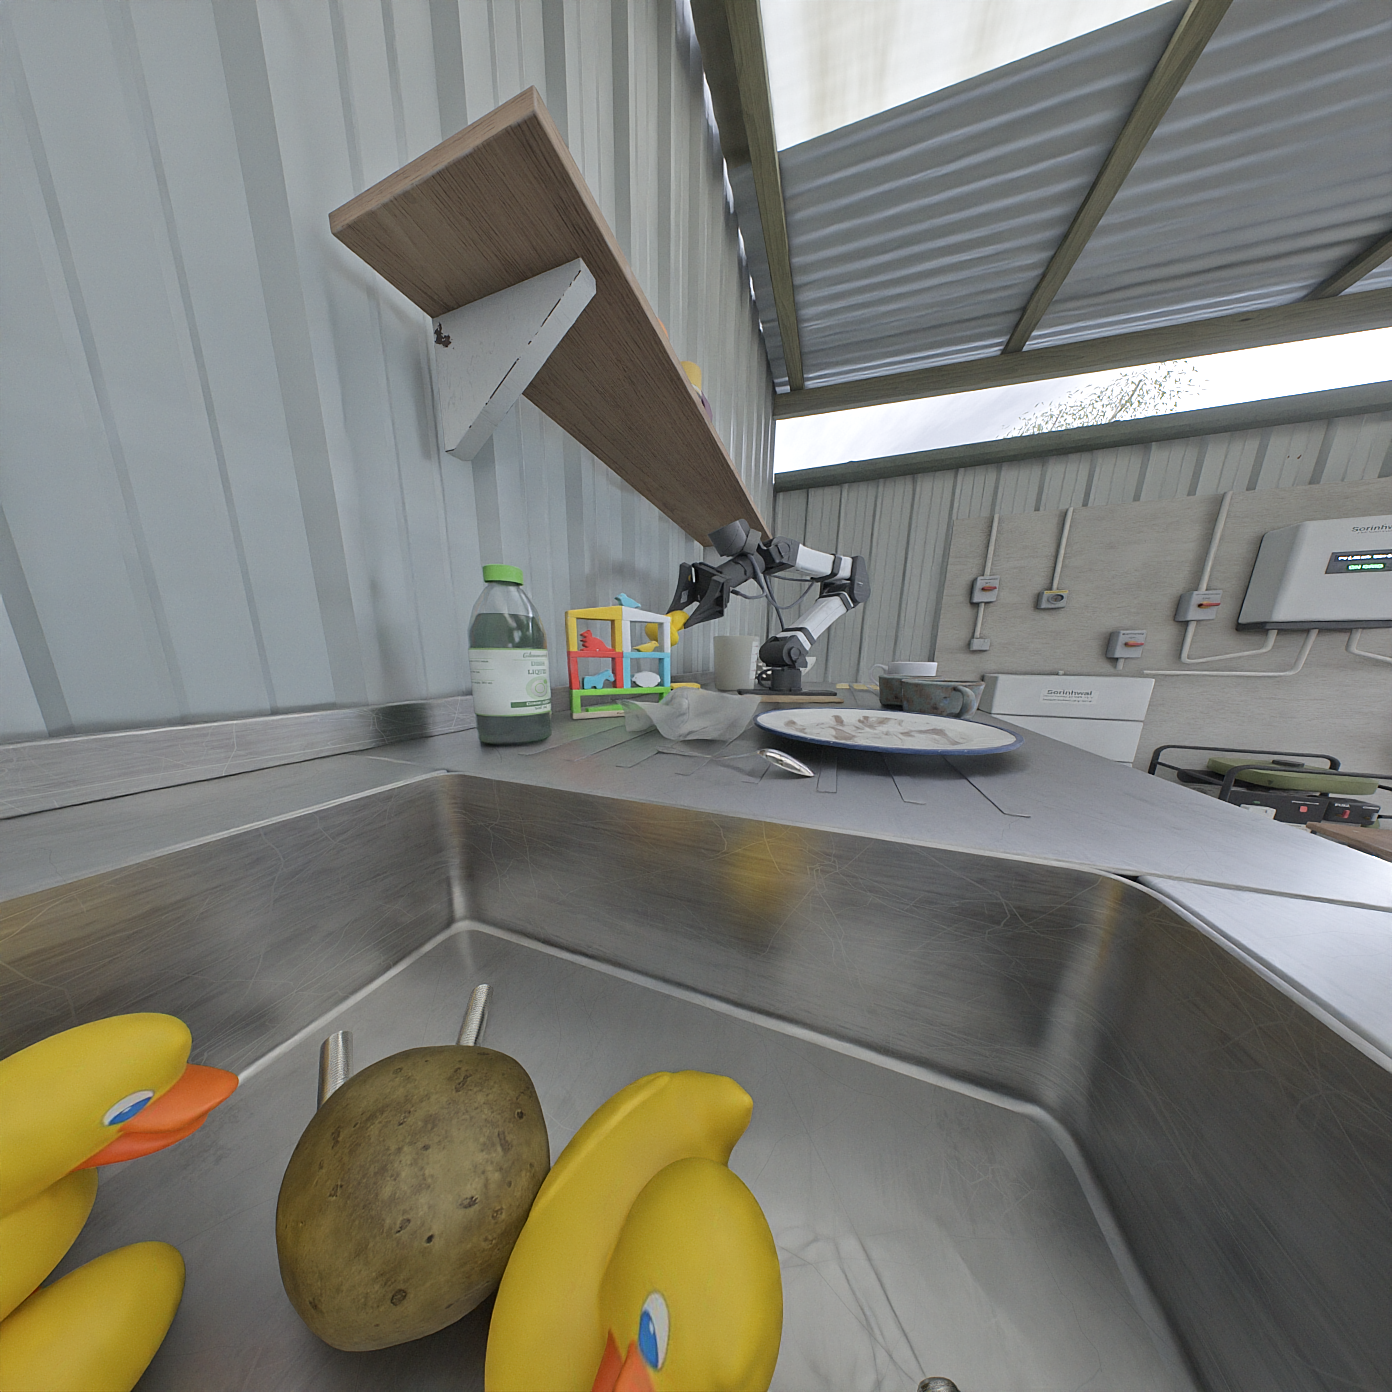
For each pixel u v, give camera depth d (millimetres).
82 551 252
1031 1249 136
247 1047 191
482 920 296
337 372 346
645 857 231
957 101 998
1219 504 1712
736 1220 101
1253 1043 104
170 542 284
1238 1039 108
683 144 960
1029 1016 173
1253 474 1686
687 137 976
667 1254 95
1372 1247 80
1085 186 1163
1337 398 1493
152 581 278
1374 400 1475
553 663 681
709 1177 110
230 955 182
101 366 252
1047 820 201
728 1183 110
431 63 418
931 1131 170
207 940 175
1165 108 962
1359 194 1143
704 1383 80
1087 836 183
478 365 399
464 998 233
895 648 2288
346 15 350
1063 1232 140
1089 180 1147
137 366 265
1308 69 917
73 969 144
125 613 269
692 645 1255
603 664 829
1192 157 1086
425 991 238
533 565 618
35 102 226
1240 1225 103
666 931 236
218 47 285
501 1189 122
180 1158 158
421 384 437
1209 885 144
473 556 517
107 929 150
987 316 1612
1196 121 1014
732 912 217
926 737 396
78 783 207
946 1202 148
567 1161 128
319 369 334
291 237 312
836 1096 183
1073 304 1535
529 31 527
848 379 2014
